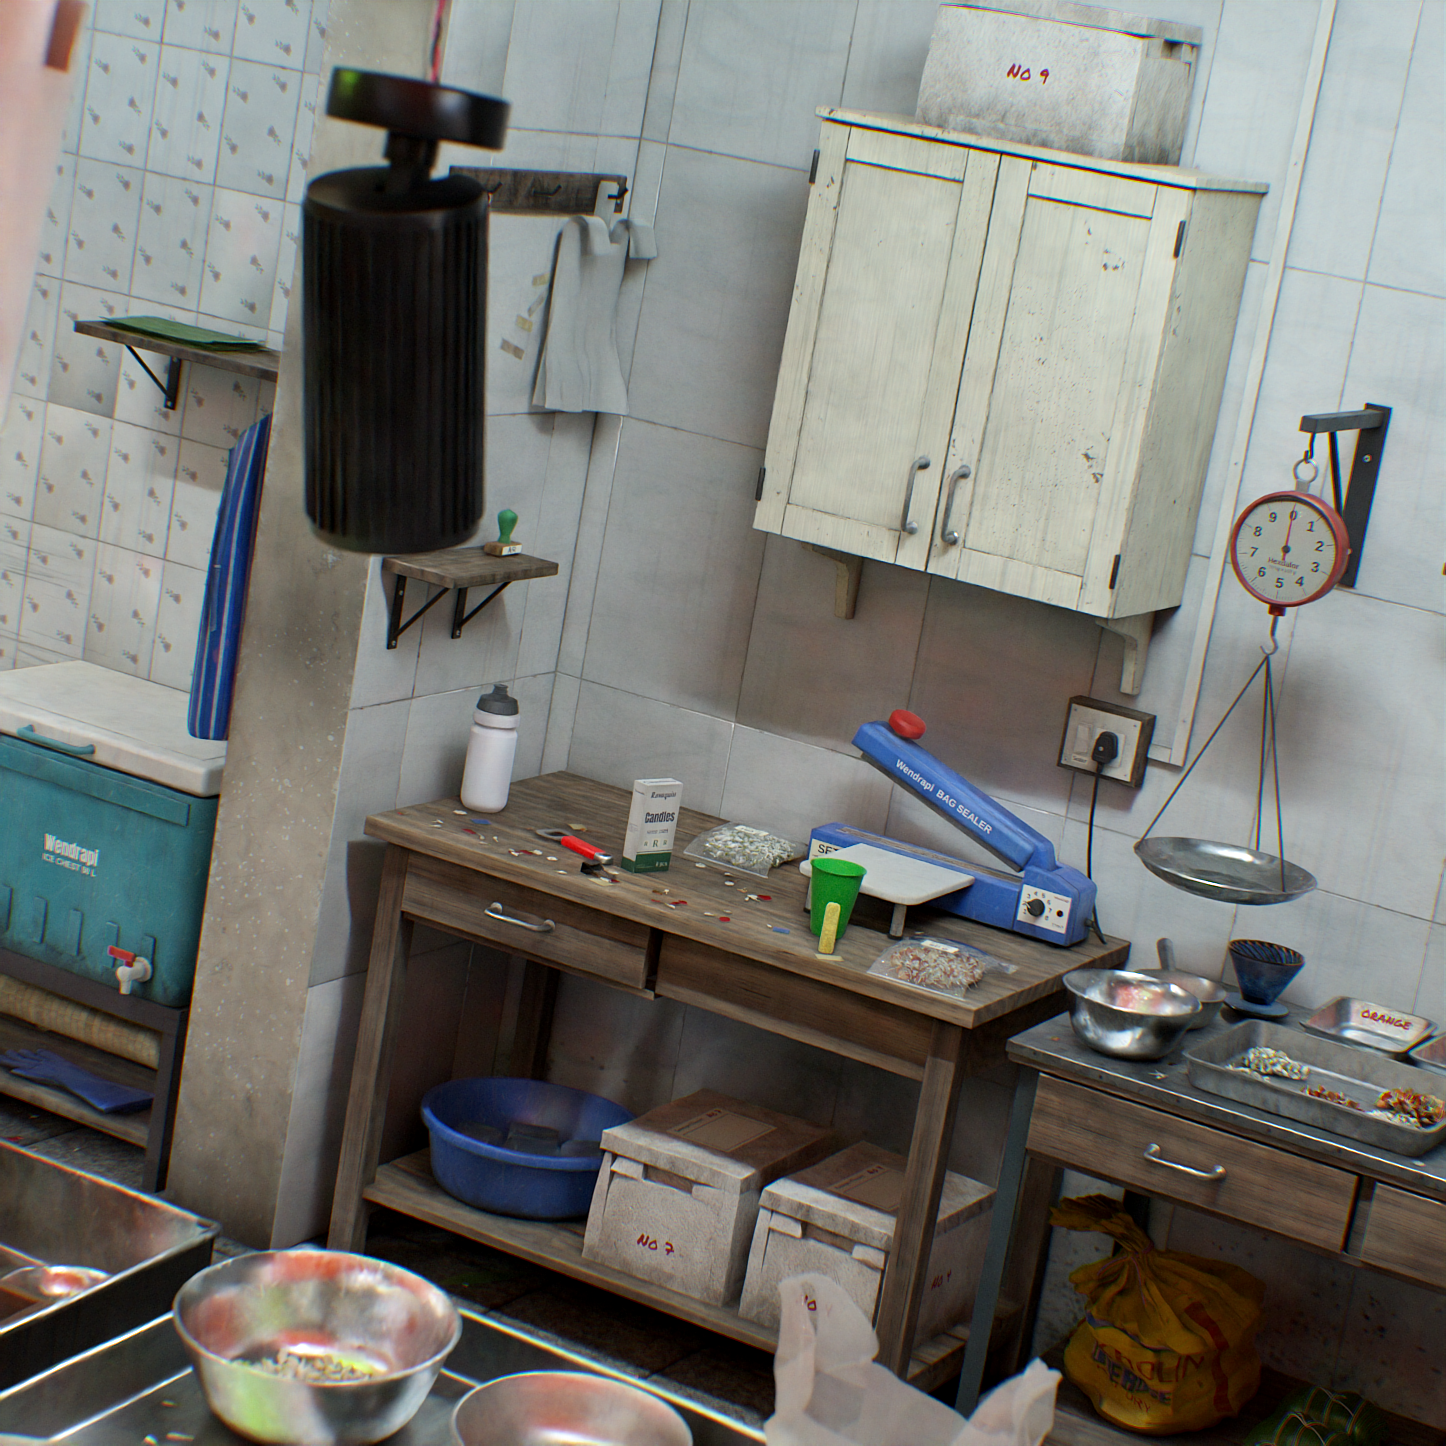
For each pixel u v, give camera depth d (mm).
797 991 4949
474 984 5754
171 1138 5579
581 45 5316
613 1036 5754
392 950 5281
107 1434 2751
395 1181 5420
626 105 5477
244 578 5309
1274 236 5022
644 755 5664
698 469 5554
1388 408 4973
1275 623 4811
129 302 6084
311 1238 5499
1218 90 5054
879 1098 5518
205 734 5333
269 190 5909
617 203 5492
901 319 5033
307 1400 2692
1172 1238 5292
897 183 5013
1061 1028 4818
